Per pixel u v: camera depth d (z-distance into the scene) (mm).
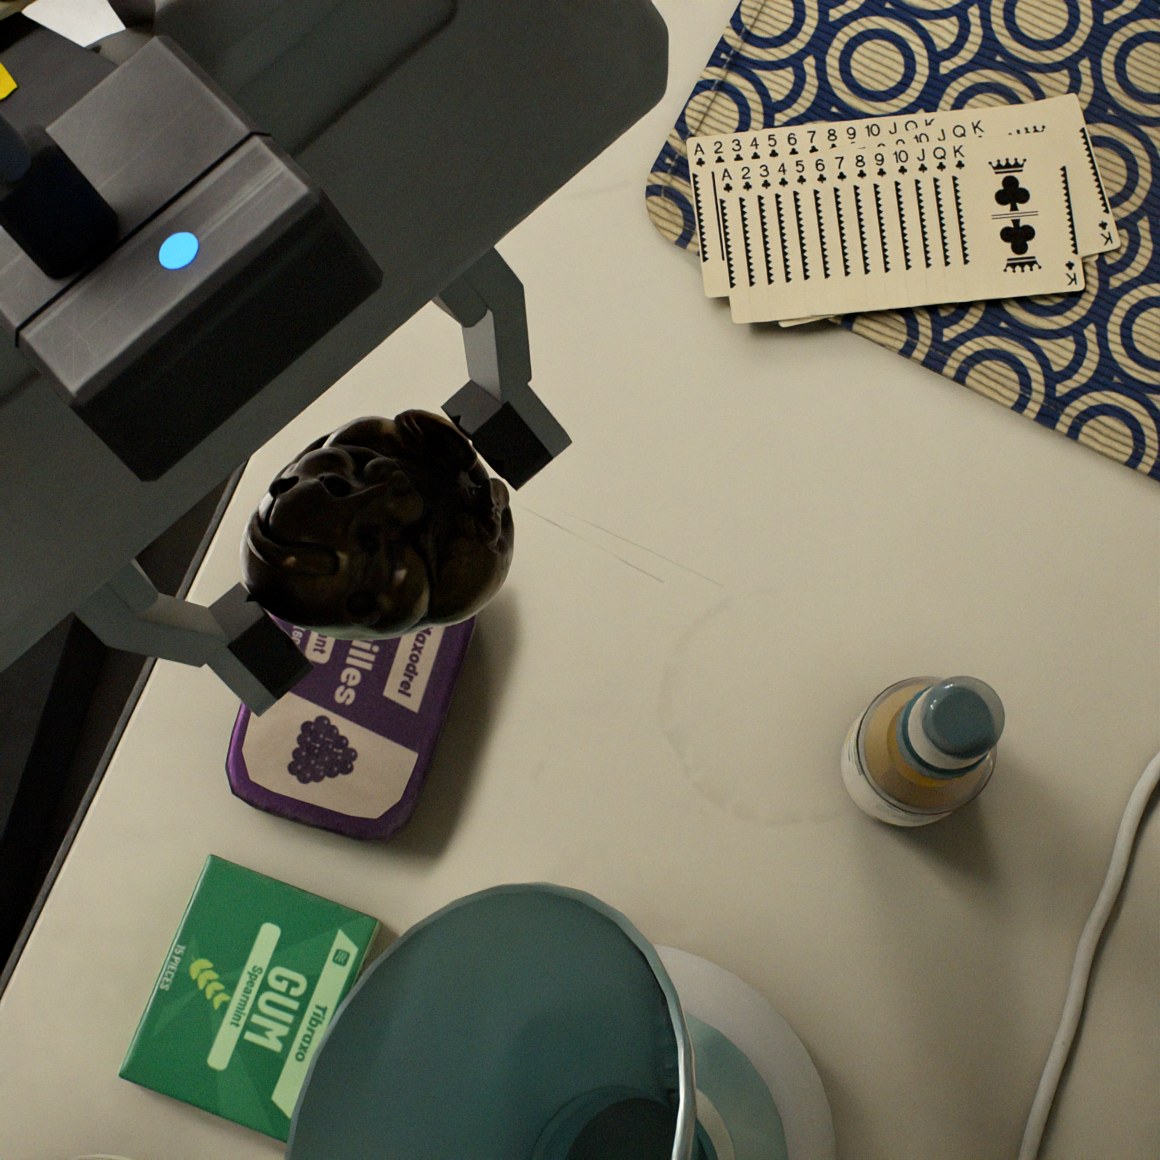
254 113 496
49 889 882
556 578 898
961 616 896
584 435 905
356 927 864
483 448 543
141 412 365
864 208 908
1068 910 882
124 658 1507
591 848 884
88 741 1500
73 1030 874
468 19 502
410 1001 679
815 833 885
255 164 365
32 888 1487
